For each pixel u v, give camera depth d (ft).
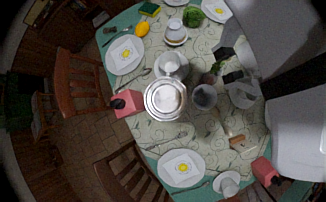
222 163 1.352
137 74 1.500
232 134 1.317
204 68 1.380
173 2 1.395
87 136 4.461
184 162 1.397
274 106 0.165
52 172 4.177
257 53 0.170
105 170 1.214
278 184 0.687
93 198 4.634
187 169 1.390
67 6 2.112
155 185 4.035
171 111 0.788
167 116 0.793
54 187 3.648
